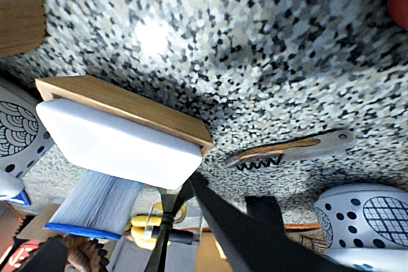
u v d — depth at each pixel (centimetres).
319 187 22.3
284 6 8.1
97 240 39.6
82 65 12.4
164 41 10.1
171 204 24.0
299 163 18.5
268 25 8.8
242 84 11.6
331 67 10.0
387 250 14.3
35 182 40.2
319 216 21.2
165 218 23.1
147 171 17.2
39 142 15.2
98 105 10.5
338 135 13.2
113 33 10.3
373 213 16.5
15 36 9.4
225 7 8.4
